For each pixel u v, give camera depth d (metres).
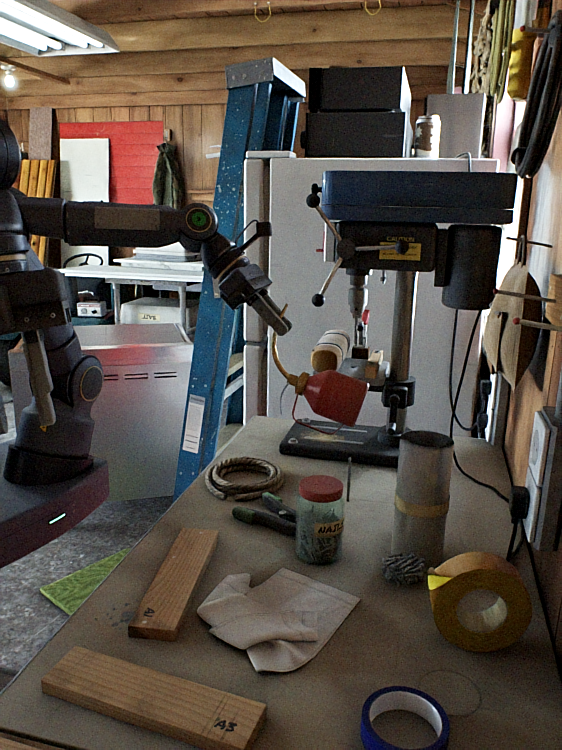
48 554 2.644
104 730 0.657
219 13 3.989
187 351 2.776
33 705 0.687
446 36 3.755
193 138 5.825
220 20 4.053
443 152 1.856
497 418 1.474
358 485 1.262
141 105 5.846
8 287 0.487
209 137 5.786
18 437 1.134
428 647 0.795
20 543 1.001
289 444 1.402
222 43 4.088
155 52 4.950
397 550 0.988
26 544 1.014
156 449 2.859
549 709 0.696
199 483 1.257
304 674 0.745
